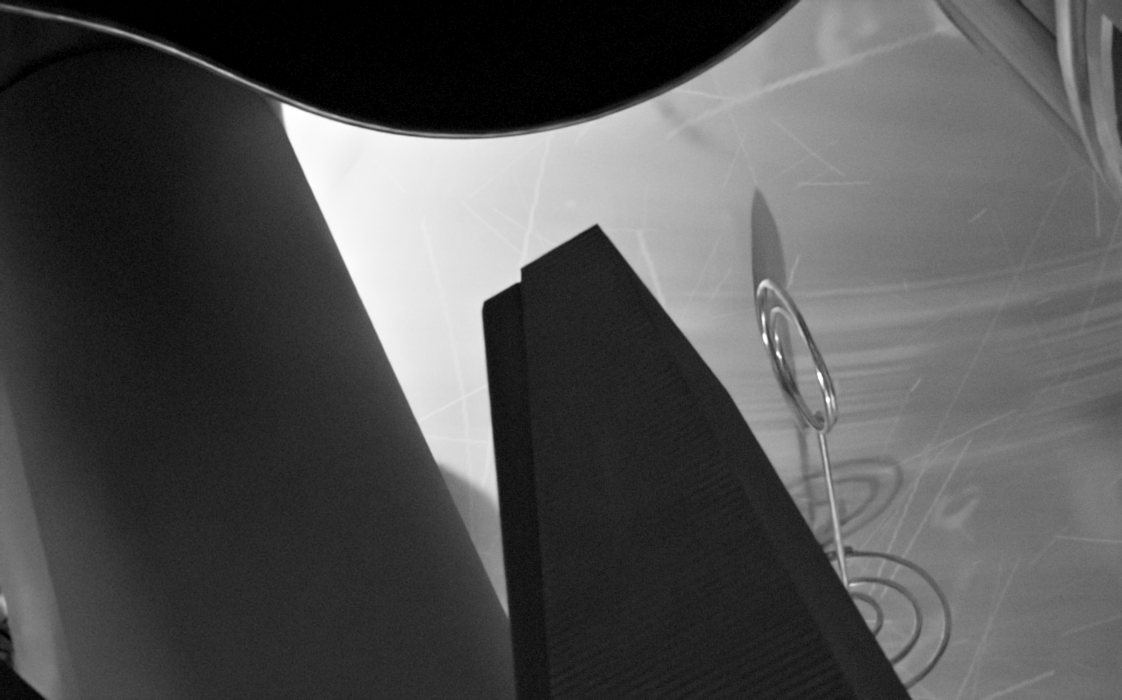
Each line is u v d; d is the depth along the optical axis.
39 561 0.236
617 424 0.064
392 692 0.209
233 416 0.238
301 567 0.220
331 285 0.271
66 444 0.242
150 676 0.214
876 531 0.425
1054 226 0.388
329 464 0.235
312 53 0.195
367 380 0.255
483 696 0.215
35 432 0.247
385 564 0.225
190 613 0.217
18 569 0.241
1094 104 0.278
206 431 0.236
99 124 0.282
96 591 0.226
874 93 0.354
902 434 0.409
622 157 0.344
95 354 0.249
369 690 0.208
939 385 0.404
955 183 0.373
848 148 0.359
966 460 0.421
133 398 0.242
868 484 0.415
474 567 0.239
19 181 0.278
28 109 0.288
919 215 0.375
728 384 0.384
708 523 0.058
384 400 0.255
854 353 0.391
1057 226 0.389
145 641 0.217
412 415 0.263
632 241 0.355
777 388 0.389
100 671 0.219
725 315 0.373
